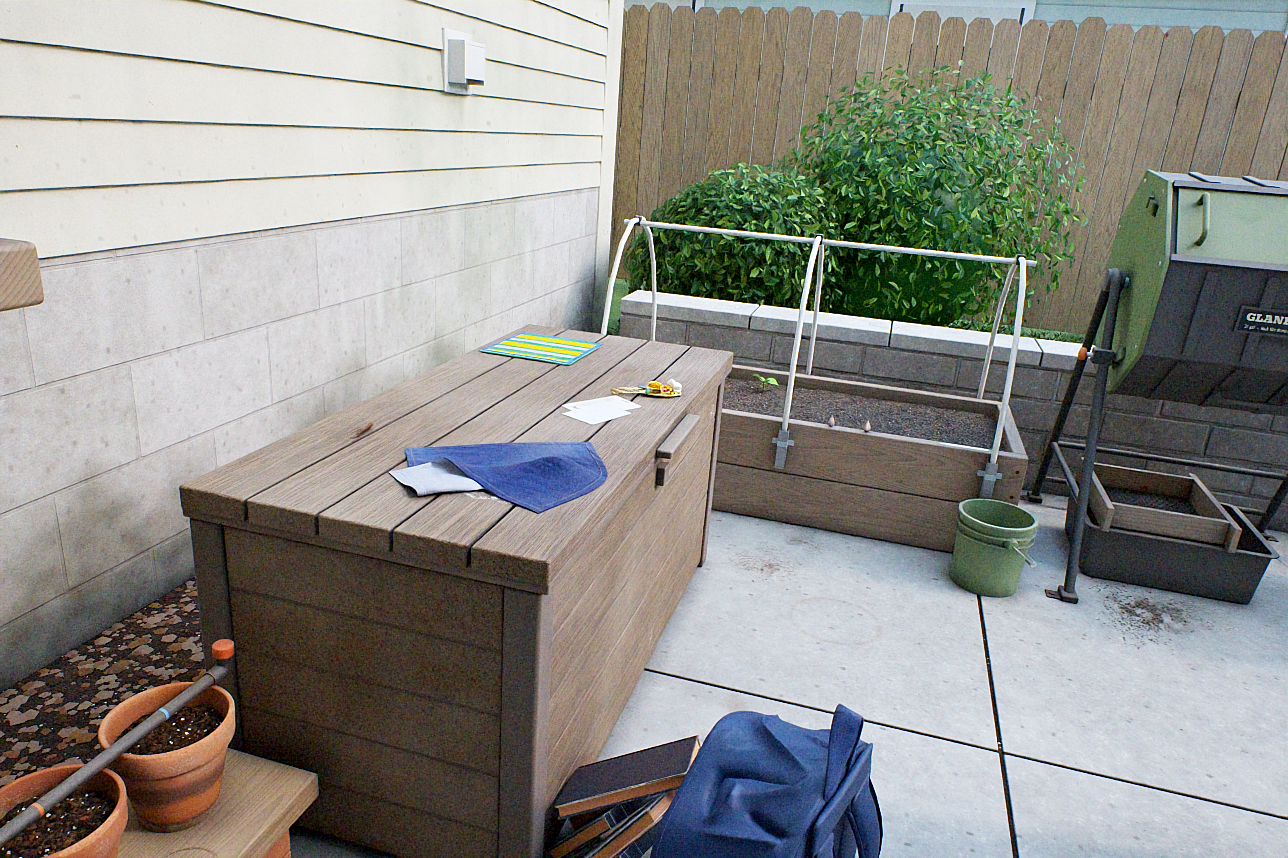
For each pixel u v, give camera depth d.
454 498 1.181
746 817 0.958
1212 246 1.970
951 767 1.569
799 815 0.938
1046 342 2.888
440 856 1.245
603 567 1.340
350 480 1.213
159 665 1.687
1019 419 2.835
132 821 1.110
